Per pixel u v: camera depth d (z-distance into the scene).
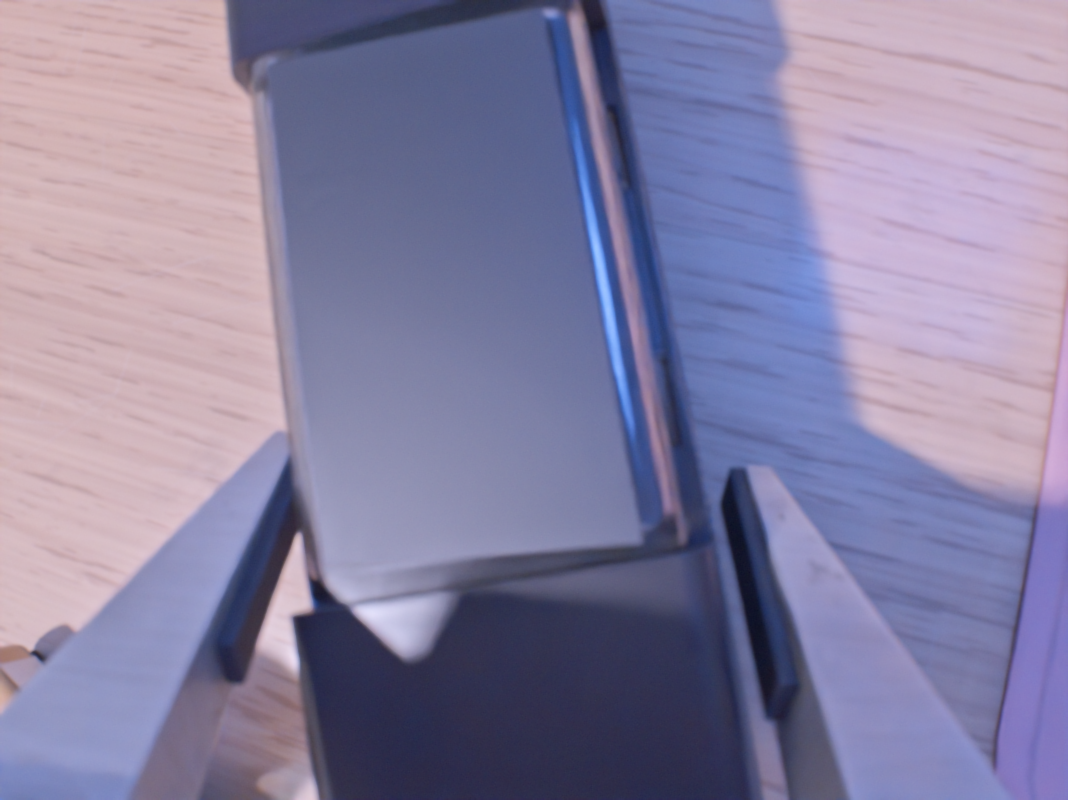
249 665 0.079
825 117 0.136
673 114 0.141
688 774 0.074
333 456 0.084
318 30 0.091
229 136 0.156
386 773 0.079
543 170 0.083
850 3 0.137
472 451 0.081
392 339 0.084
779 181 0.136
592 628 0.077
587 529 0.078
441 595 0.080
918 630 0.124
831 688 0.071
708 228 0.137
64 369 0.157
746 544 0.090
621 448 0.079
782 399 0.132
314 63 0.090
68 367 0.157
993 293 0.127
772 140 0.137
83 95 0.165
